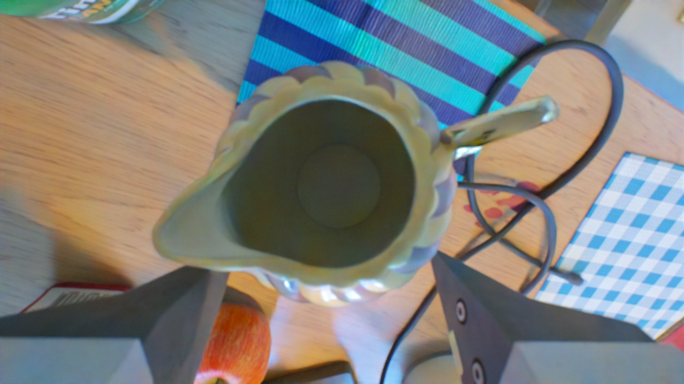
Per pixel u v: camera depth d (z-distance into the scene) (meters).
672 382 0.063
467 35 0.207
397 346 0.330
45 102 0.208
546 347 0.069
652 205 0.284
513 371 0.071
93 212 0.245
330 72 0.097
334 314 0.314
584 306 0.336
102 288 0.270
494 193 0.266
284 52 0.203
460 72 0.217
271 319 0.310
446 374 0.325
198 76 0.208
